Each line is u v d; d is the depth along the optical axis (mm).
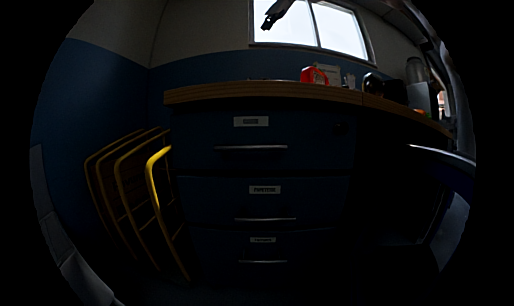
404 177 592
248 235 302
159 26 633
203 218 297
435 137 309
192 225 311
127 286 272
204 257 334
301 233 295
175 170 826
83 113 301
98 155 430
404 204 558
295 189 269
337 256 545
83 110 297
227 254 323
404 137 590
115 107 517
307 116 236
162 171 906
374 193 308
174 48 695
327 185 264
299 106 270
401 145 190
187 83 758
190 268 479
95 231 333
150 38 618
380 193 294
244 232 300
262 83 209
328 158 251
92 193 349
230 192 277
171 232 714
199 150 259
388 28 483
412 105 536
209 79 750
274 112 237
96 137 410
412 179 514
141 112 752
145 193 651
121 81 513
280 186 268
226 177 271
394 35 492
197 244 321
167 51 699
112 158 531
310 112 233
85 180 336
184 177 275
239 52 703
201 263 343
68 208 197
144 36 550
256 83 210
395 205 646
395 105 195
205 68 733
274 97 217
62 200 168
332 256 555
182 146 259
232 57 712
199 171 380
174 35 666
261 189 271
